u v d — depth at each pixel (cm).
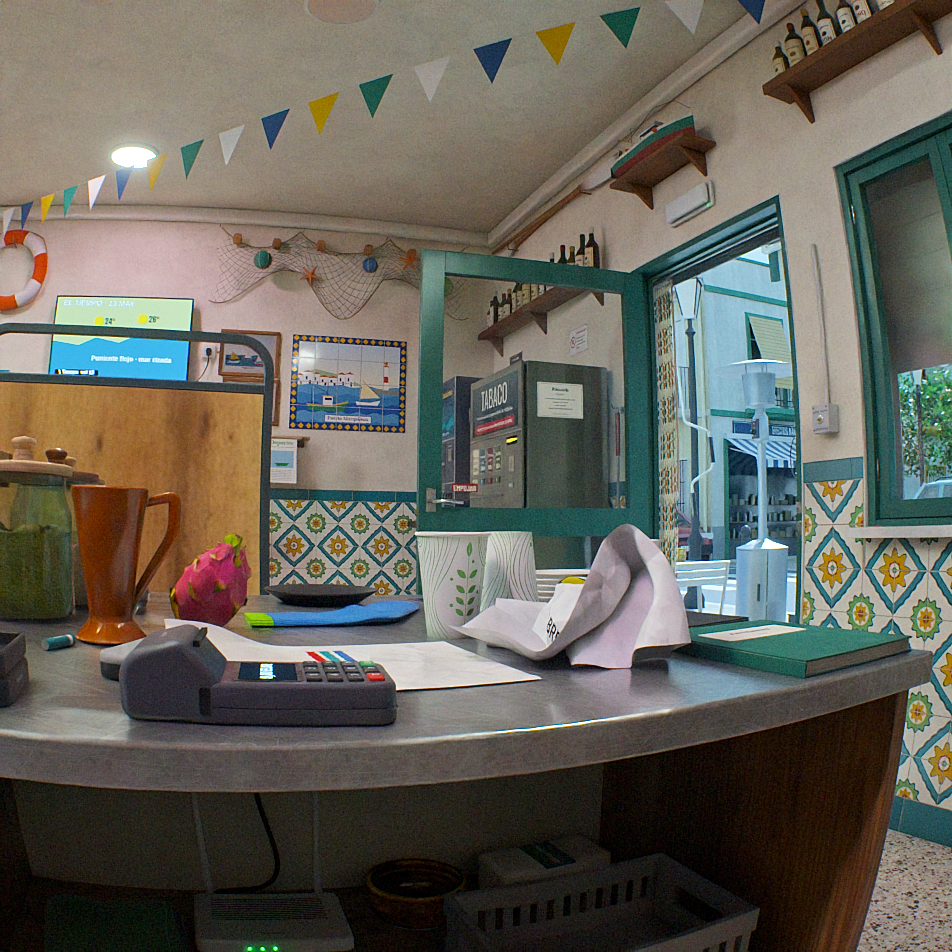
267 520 156.7
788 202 247.7
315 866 83.4
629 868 80.7
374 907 80.9
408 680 56.2
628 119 340.5
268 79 309.8
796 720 50.2
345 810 92.9
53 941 56.9
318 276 485.0
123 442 144.8
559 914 77.3
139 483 145.7
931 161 184.2
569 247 399.5
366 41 284.8
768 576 534.6
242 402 156.3
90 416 142.0
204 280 458.9
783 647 58.9
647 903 81.3
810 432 240.5
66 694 43.0
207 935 67.4
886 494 209.5
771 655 56.0
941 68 169.3
